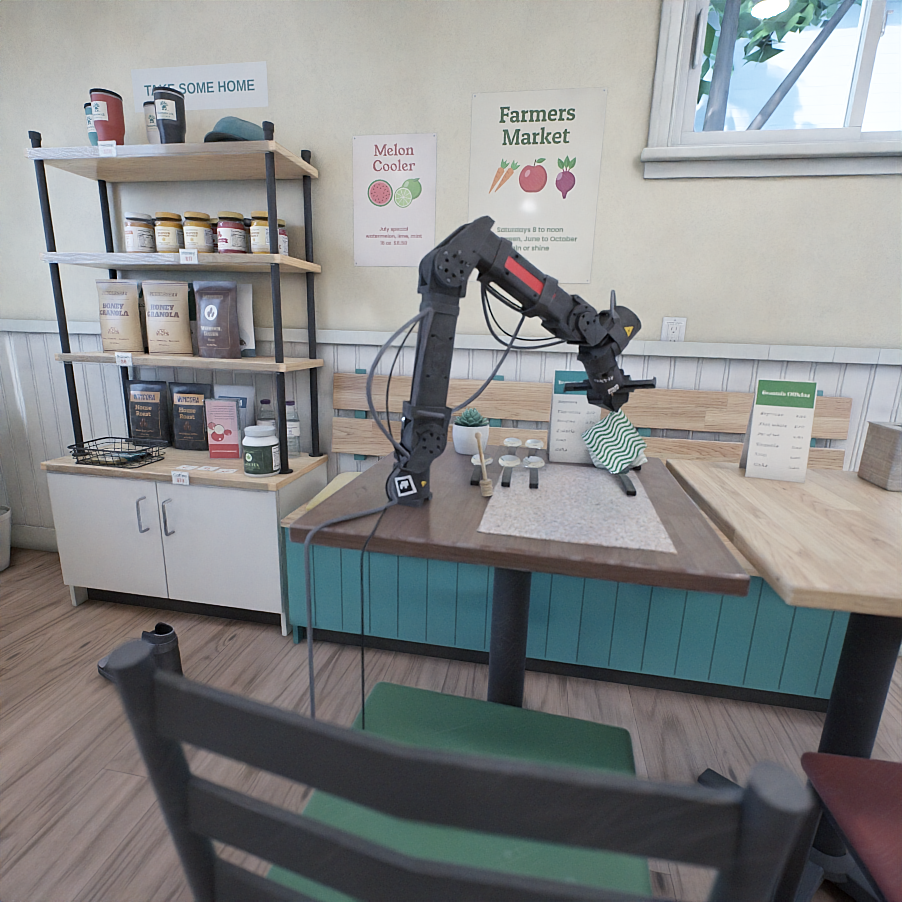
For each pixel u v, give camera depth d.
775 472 1.028
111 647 1.624
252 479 1.589
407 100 1.603
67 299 1.978
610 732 0.745
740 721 1.395
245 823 0.354
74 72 1.773
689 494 0.993
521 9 1.494
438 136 1.611
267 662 1.576
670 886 0.973
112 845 1.016
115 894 0.930
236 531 1.630
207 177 1.731
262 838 0.352
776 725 1.385
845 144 1.391
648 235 1.567
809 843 0.724
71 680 1.472
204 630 1.728
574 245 1.609
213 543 1.656
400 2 1.546
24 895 0.924
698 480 1.010
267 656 1.604
